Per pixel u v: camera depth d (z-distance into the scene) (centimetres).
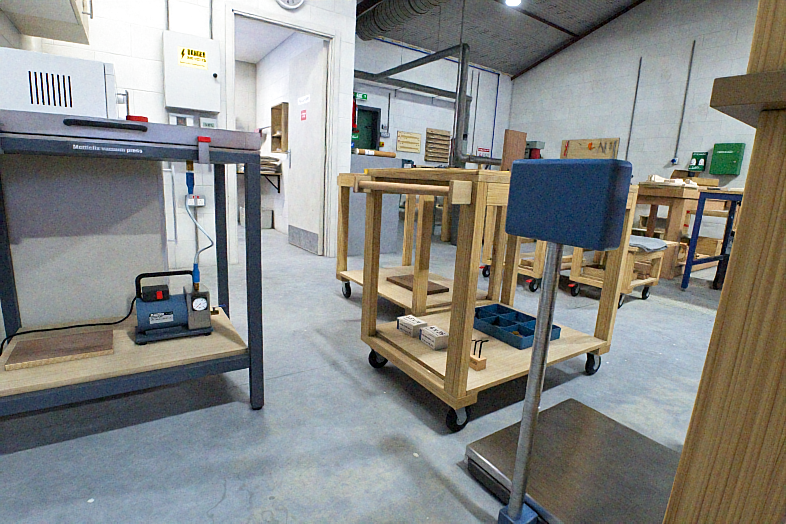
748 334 34.8
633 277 284.9
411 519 93.1
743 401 35.4
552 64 818.2
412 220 286.8
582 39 759.4
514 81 902.3
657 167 667.0
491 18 685.7
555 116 822.4
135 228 154.2
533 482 96.2
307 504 95.6
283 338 193.4
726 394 36.5
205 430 120.8
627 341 214.1
